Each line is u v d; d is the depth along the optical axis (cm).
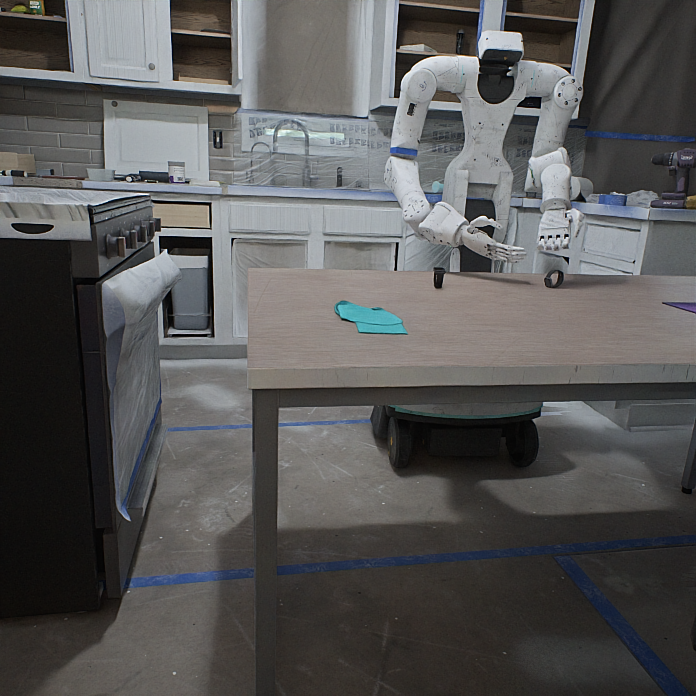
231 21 292.0
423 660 124.1
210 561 152.4
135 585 142.4
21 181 268.9
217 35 297.9
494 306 120.4
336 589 144.2
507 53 173.4
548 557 160.7
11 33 305.1
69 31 285.5
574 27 339.7
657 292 146.9
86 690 113.5
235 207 290.3
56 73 287.7
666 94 378.9
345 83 338.4
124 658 121.2
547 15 351.9
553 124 185.2
